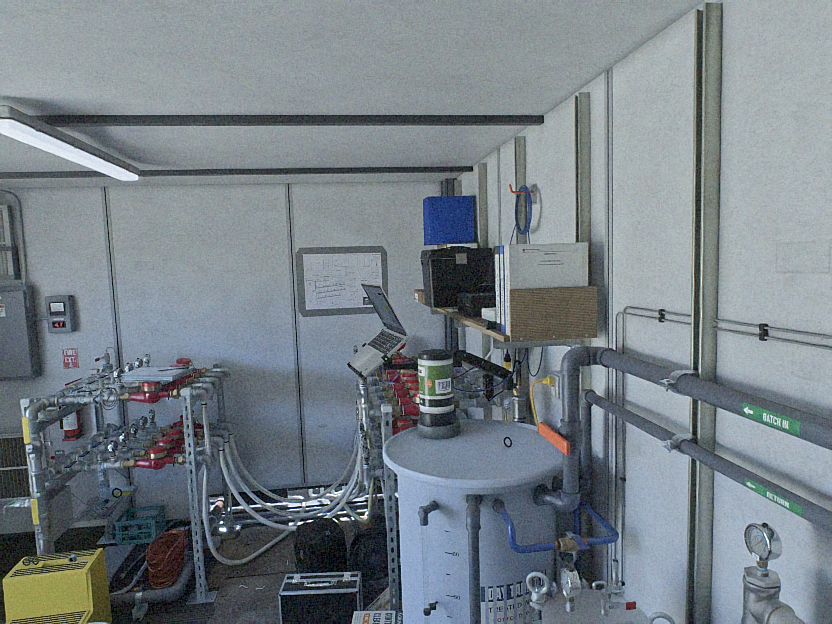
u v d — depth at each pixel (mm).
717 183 1270
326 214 4025
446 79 1802
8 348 3694
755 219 1169
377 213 4075
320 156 3018
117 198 3820
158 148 2675
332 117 2184
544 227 2358
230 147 2711
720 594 1334
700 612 1369
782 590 1139
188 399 3027
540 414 2511
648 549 1650
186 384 3286
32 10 1224
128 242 3856
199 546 3108
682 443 1318
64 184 3651
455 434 2209
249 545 3739
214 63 1588
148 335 3931
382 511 4119
